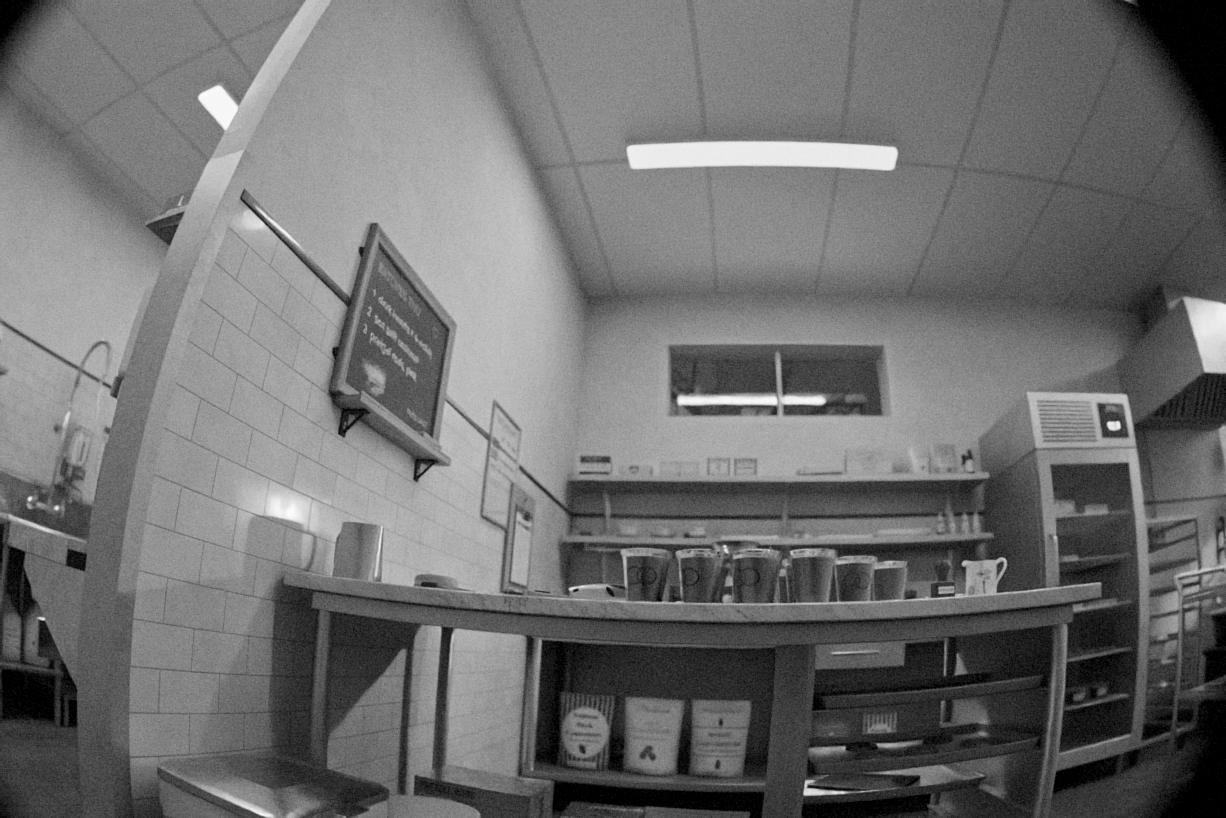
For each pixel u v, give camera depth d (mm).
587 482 3348
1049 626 864
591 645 3282
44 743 1547
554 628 1038
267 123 1023
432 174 1778
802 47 1972
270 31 1930
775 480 3101
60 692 1893
